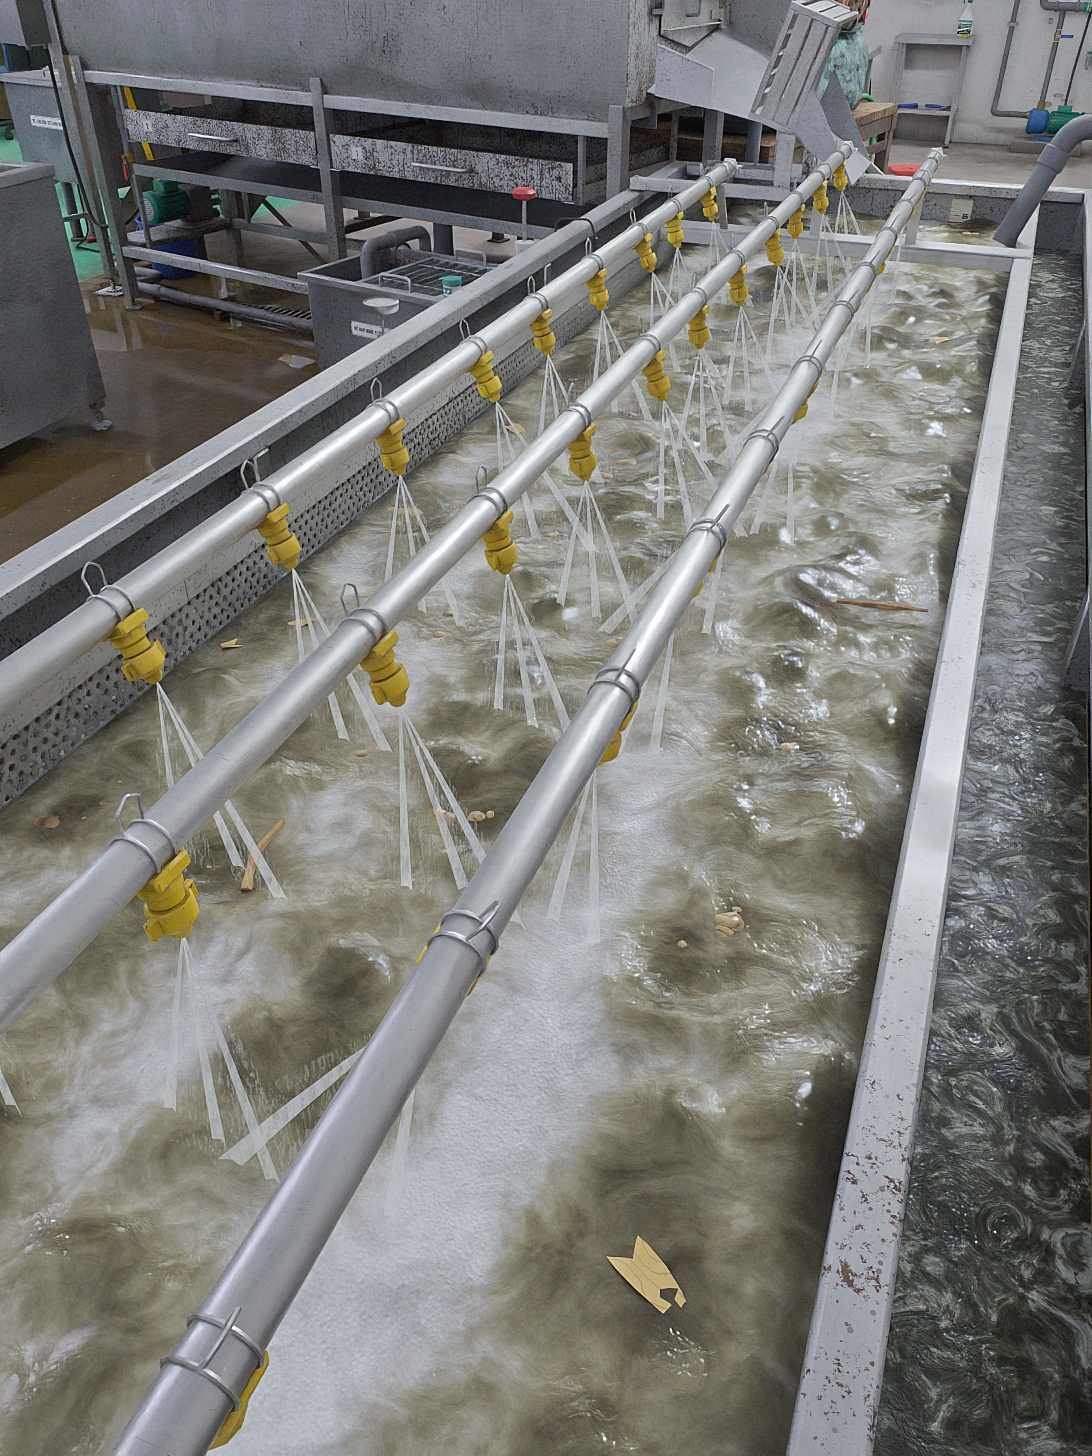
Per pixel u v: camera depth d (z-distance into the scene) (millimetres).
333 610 1411
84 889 654
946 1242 797
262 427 1635
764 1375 670
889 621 1409
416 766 1157
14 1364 681
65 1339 682
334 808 1109
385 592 943
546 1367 684
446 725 1207
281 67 3859
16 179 3242
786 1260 731
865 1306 615
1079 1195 827
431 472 1774
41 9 4516
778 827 1083
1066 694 1359
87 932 646
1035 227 2766
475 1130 817
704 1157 793
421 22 3473
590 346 2255
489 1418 659
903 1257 787
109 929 959
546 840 705
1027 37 8224
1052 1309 759
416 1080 568
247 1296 462
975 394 2080
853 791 1112
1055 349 2446
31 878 1026
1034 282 2894
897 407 2028
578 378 2149
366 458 1630
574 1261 737
